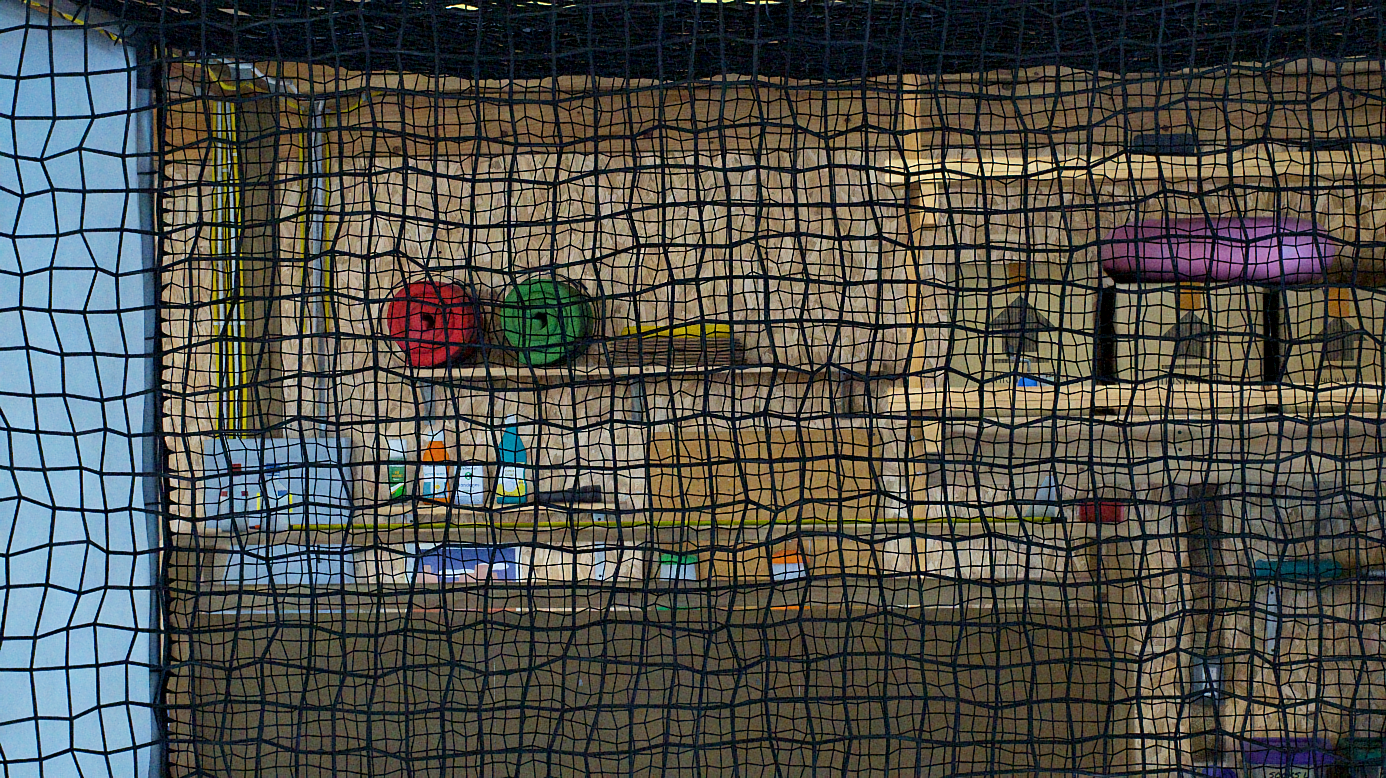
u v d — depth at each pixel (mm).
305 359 8640
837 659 5117
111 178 4860
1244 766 1931
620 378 1966
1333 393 7188
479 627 5161
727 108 8550
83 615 4655
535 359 8278
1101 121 1959
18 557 4375
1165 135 7280
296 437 8643
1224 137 8449
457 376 8499
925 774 5106
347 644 5178
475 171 1970
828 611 5117
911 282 1960
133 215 4996
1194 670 8413
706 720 5133
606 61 3991
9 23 4394
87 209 4728
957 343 7729
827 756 5118
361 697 5176
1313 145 1919
